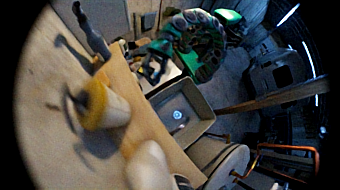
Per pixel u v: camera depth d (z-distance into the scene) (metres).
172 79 0.769
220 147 0.463
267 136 0.809
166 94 0.915
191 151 0.693
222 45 0.363
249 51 3.588
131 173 0.060
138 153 0.101
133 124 0.201
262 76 1.088
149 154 0.106
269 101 0.374
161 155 0.142
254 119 2.107
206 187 0.250
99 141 0.118
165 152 0.200
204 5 0.565
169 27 0.169
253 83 1.552
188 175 0.193
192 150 0.692
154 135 0.205
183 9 0.662
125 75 0.220
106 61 0.213
